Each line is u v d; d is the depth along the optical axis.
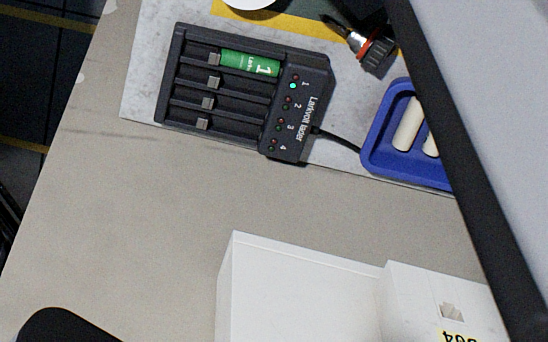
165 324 0.482
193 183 0.607
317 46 0.591
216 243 0.552
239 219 0.578
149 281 0.511
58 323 0.080
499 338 0.409
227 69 0.593
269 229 0.573
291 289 0.454
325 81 0.568
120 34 0.802
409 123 0.587
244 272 0.460
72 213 0.556
